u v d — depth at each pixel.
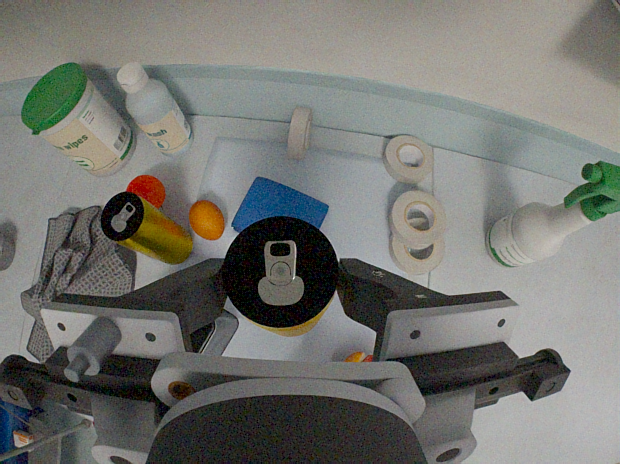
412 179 0.388
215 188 0.407
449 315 0.071
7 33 0.259
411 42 0.260
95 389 0.061
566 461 0.276
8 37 0.266
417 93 0.325
